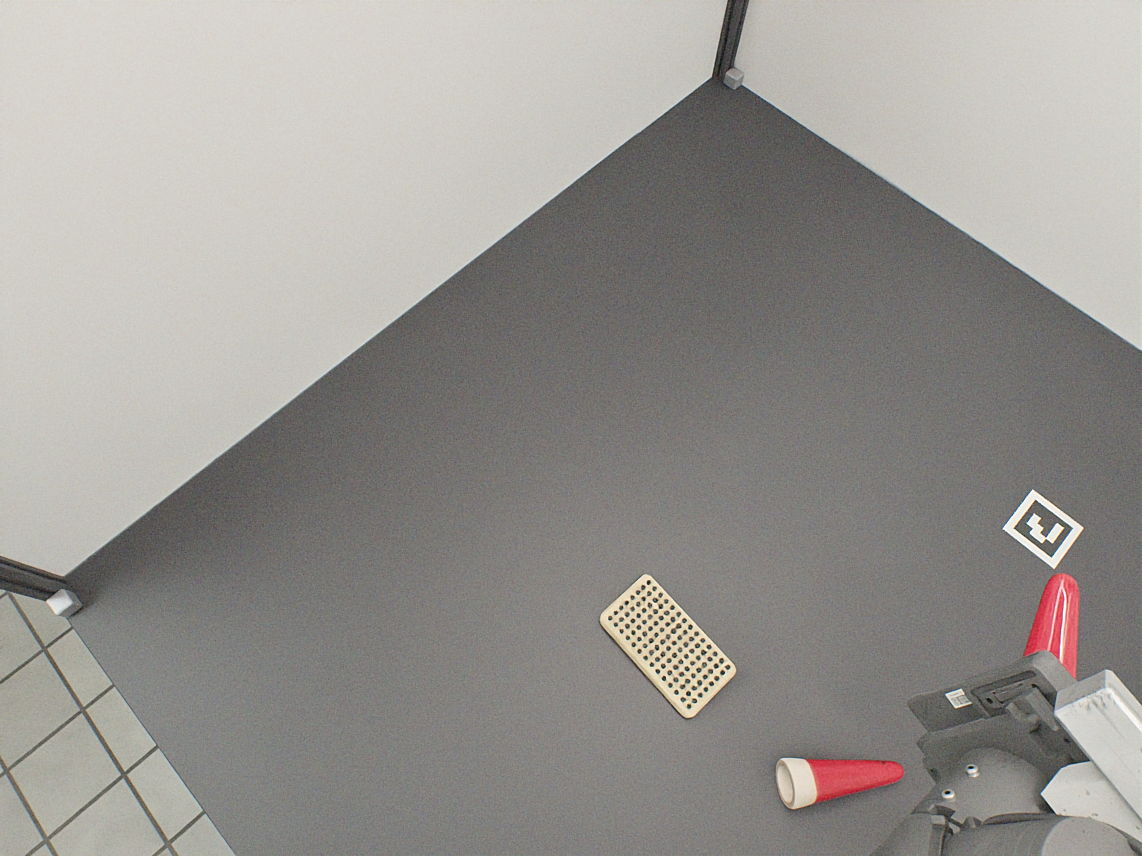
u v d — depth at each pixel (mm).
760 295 845
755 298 843
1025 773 342
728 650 684
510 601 700
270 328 684
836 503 744
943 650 686
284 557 715
